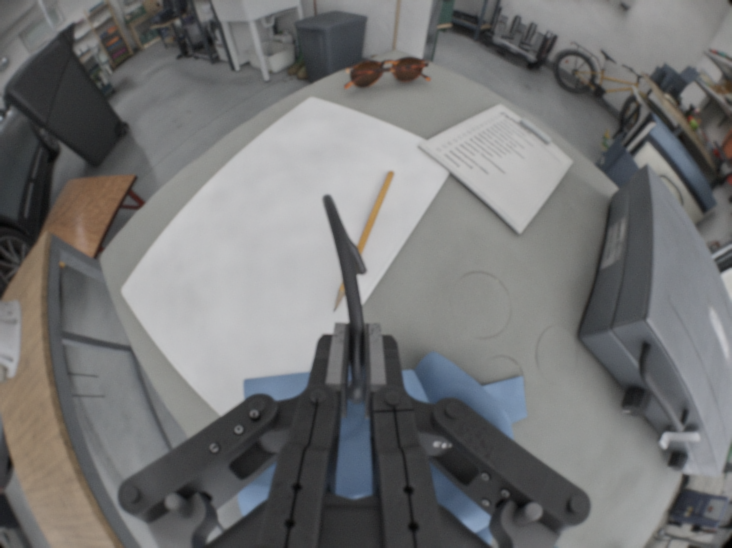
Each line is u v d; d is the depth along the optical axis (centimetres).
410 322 21.3
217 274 22.4
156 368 18.9
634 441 15.0
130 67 229.2
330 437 5.9
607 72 143.8
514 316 21.5
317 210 25.0
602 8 88.1
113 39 200.5
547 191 26.8
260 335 20.4
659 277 12.6
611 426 16.4
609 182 29.8
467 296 22.2
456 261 23.5
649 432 15.0
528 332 20.9
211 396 18.2
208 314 20.9
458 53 183.1
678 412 10.2
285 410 7.1
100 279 40.6
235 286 22.0
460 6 204.5
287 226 24.3
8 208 51.8
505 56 194.3
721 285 12.4
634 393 14.8
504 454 5.1
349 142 28.9
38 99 46.8
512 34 190.6
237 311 21.1
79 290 90.4
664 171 61.7
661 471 11.6
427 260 23.5
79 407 66.7
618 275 17.9
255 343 20.1
